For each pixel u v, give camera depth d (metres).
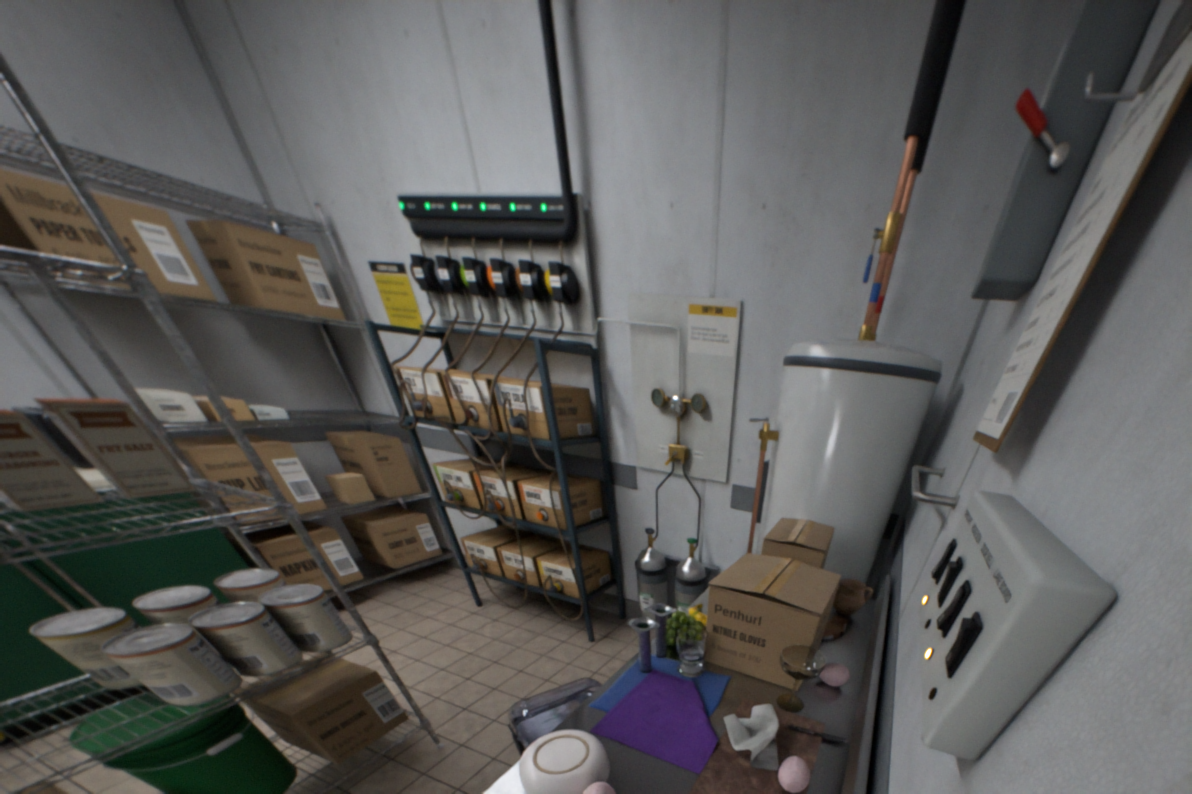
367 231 1.970
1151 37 0.498
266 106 1.800
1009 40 1.076
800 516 1.476
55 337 1.660
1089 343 0.368
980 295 0.796
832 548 1.516
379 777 1.660
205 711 1.145
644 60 1.326
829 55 1.192
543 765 0.626
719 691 0.904
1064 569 0.230
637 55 1.325
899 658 0.793
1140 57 0.517
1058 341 0.461
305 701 1.346
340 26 1.548
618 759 0.720
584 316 1.798
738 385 1.794
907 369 1.154
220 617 1.096
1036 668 0.247
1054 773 0.217
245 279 1.861
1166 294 0.266
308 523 2.435
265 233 1.838
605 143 1.478
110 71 1.598
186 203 1.823
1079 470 0.305
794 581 0.879
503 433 1.904
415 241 1.865
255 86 1.771
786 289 1.541
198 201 1.831
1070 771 0.205
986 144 1.186
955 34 0.965
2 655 1.501
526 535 2.650
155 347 1.881
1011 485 0.456
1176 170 0.311
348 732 1.476
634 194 1.534
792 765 0.668
